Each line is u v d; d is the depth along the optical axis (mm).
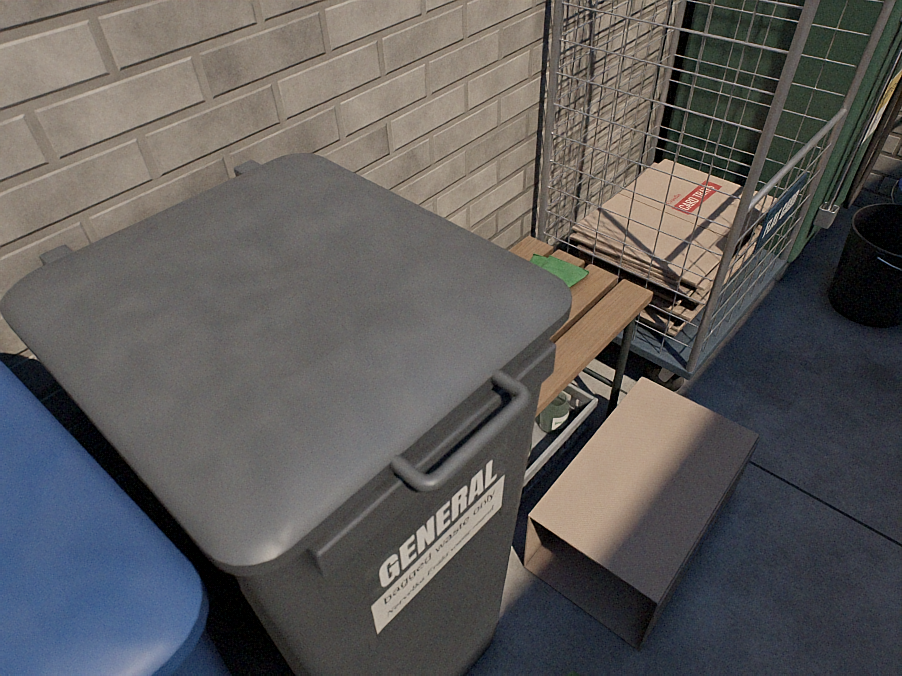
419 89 1242
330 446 564
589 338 1415
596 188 2033
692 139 2120
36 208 823
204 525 524
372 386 604
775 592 1453
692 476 1408
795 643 1375
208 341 648
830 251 2329
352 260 737
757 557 1513
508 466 866
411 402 603
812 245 2358
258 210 819
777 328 2056
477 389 635
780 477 1664
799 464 1691
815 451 1718
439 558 840
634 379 1921
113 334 667
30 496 533
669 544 1296
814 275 2237
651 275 1694
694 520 1332
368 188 873
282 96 1019
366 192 858
